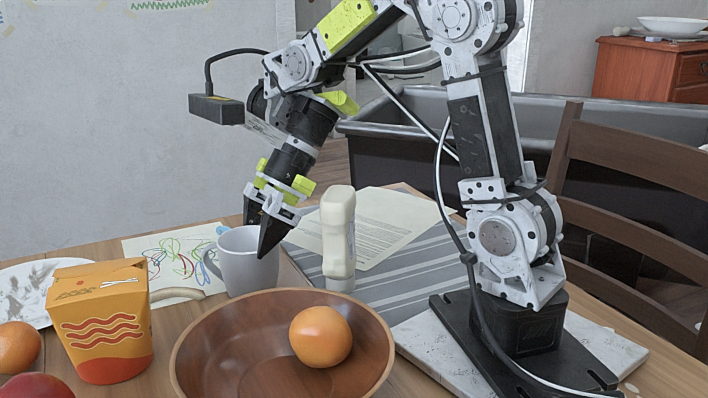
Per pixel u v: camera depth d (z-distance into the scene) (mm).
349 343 602
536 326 601
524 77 2791
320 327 587
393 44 6806
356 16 622
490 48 555
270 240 707
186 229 978
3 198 1914
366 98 5343
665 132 2274
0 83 1797
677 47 2547
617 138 1023
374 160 2070
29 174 1925
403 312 736
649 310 987
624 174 1757
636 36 2890
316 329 587
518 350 606
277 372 620
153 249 910
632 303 1019
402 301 761
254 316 667
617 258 1859
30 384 509
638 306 1008
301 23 4273
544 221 572
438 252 891
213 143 2186
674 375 625
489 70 569
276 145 741
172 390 607
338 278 754
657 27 2769
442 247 906
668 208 1750
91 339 588
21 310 742
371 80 6180
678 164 934
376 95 5464
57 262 848
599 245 1876
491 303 605
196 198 2230
